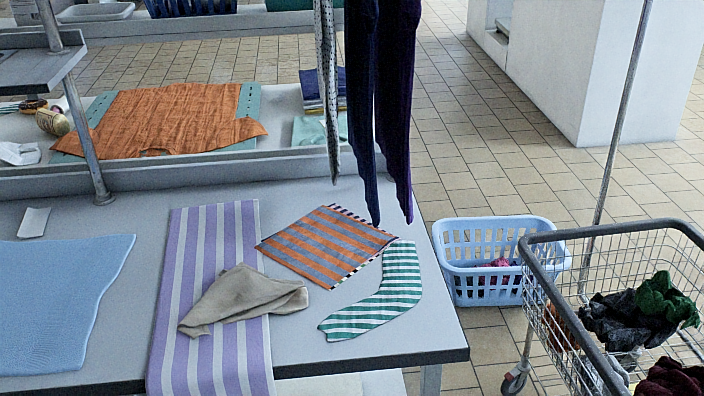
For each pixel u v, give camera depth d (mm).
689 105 4309
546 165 3608
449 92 4676
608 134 3762
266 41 6022
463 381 2208
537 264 1725
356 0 1167
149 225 1566
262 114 2176
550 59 4078
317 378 1791
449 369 2259
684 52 3506
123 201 1676
